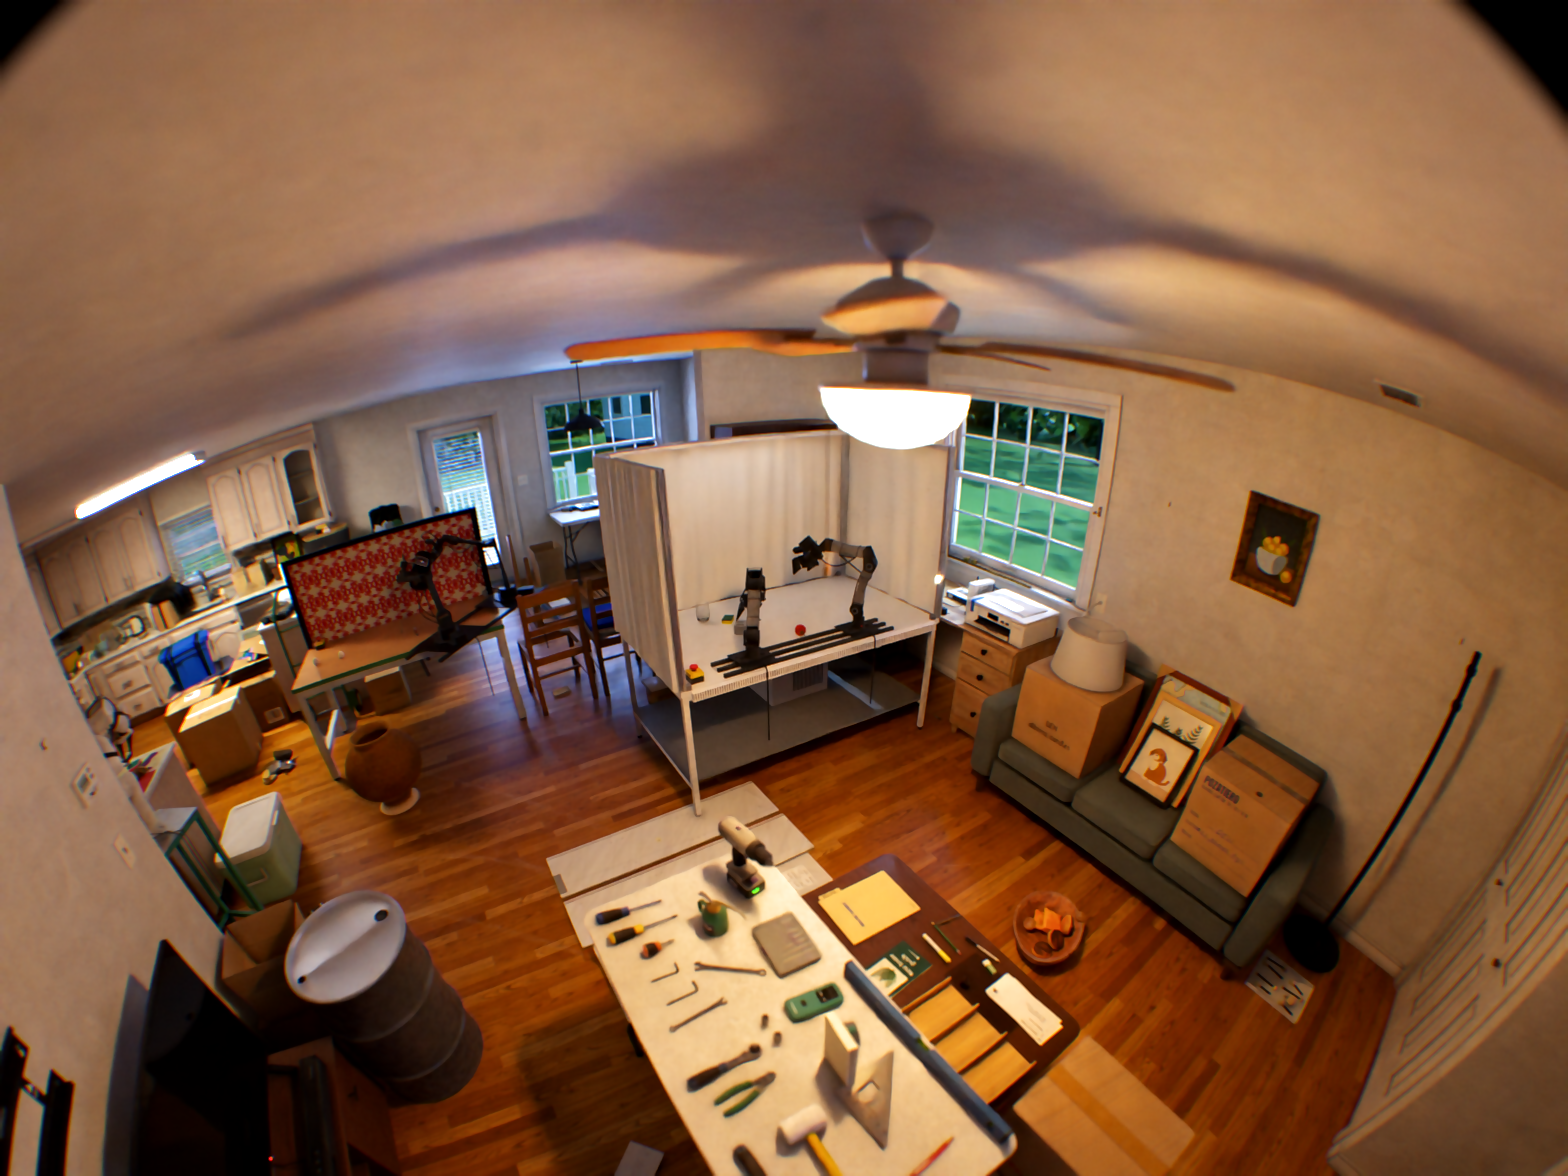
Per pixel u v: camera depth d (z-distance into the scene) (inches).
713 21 9.09
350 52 6.10
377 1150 53.32
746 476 131.19
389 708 165.19
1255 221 16.13
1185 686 95.58
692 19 8.90
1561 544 28.71
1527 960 26.50
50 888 30.08
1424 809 62.38
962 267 45.44
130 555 146.45
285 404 88.72
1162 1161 36.95
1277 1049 66.17
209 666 163.51
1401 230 8.77
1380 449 54.81
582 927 98.68
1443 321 13.85
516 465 240.26
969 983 69.46
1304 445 67.31
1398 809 62.37
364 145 11.83
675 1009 55.92
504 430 228.75
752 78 12.98
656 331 111.68
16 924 23.27
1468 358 15.90
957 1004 67.03
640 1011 55.66
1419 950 63.34
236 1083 41.87
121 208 6.47
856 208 29.77
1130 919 94.33
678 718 139.87
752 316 94.91
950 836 116.33
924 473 121.02
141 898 47.17
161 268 12.57
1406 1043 49.25
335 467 196.07
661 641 103.49
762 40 10.33
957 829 117.93
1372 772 71.82
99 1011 31.58
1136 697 102.12
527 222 27.33
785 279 57.58
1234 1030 71.41
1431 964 56.59
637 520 96.95
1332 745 78.83
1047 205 24.00
